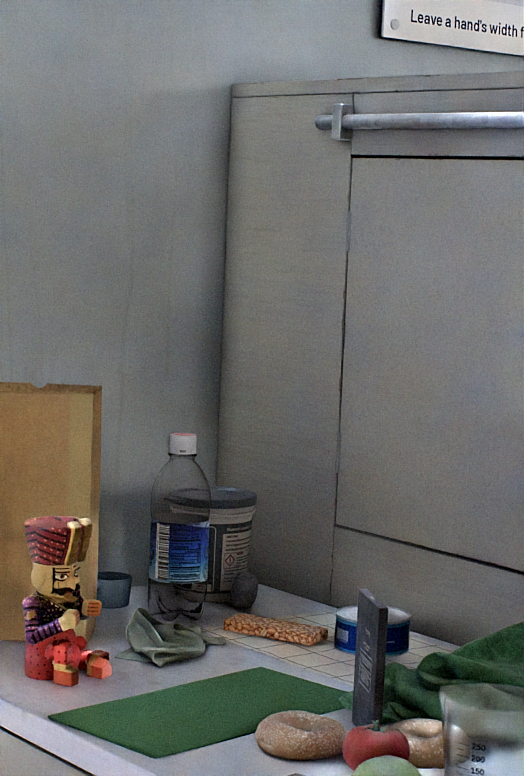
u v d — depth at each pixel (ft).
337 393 7.082
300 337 7.256
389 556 6.865
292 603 7.149
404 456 6.779
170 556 6.711
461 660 5.492
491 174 6.357
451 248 6.536
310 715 5.281
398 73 8.176
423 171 6.641
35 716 5.435
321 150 7.110
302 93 7.196
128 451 7.451
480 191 6.405
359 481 6.993
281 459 7.382
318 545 7.208
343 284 7.031
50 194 7.074
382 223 6.834
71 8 7.036
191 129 7.474
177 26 7.370
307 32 7.811
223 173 7.605
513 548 6.332
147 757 5.066
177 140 7.435
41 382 7.144
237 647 6.395
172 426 7.581
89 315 7.255
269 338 7.420
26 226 7.021
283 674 6.004
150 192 7.378
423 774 5.008
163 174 7.409
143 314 7.423
